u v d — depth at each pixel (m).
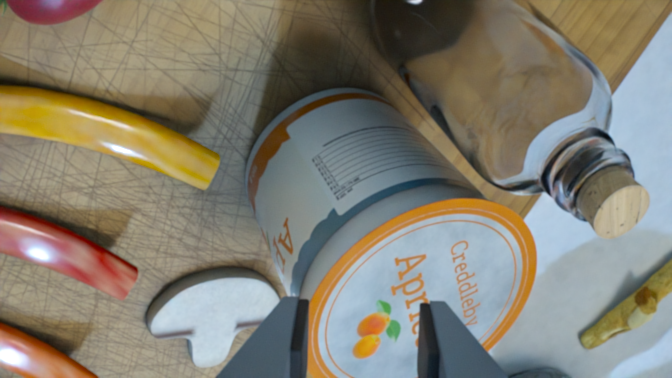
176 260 0.369
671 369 0.561
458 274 0.319
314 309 0.305
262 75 0.341
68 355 0.375
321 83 0.351
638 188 0.273
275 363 0.197
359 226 0.303
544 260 0.475
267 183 0.340
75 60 0.315
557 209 0.460
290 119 0.345
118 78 0.323
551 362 0.518
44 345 0.360
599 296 0.504
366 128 0.333
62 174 0.334
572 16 0.374
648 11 0.386
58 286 0.357
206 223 0.365
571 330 0.510
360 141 0.328
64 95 0.316
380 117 0.340
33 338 0.359
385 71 0.358
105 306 0.369
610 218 0.276
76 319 0.368
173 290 0.372
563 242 0.473
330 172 0.322
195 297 0.375
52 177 0.334
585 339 0.509
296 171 0.331
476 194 0.314
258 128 0.352
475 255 0.317
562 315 0.501
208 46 0.329
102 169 0.339
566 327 0.507
